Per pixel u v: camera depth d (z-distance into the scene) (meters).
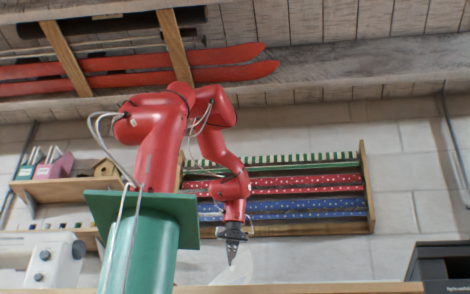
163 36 1.903
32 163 2.274
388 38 2.117
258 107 2.504
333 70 2.050
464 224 1.963
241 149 2.354
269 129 2.405
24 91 2.180
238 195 1.646
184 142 2.431
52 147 2.327
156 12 1.792
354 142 2.285
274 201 2.056
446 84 2.331
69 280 1.644
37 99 2.199
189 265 2.022
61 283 1.589
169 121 1.156
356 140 2.290
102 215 1.020
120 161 2.415
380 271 1.894
